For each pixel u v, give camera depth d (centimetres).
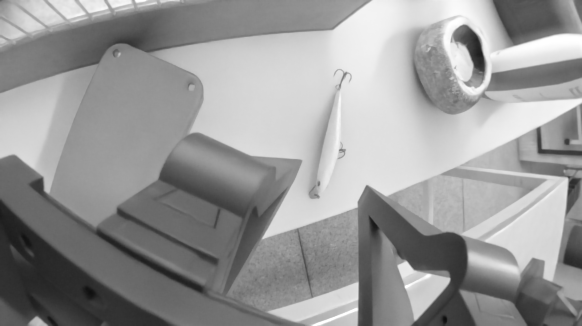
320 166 18.8
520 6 23.5
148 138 13.3
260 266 95.1
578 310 27.3
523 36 26.0
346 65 20.5
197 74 17.0
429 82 20.5
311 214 19.9
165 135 13.6
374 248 9.2
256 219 9.0
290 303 99.5
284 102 19.0
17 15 11.8
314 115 19.7
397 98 22.2
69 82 14.2
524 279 37.5
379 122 21.6
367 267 8.8
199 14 12.5
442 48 18.5
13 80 11.5
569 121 111.0
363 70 21.0
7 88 12.1
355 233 107.6
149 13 10.8
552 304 31.3
